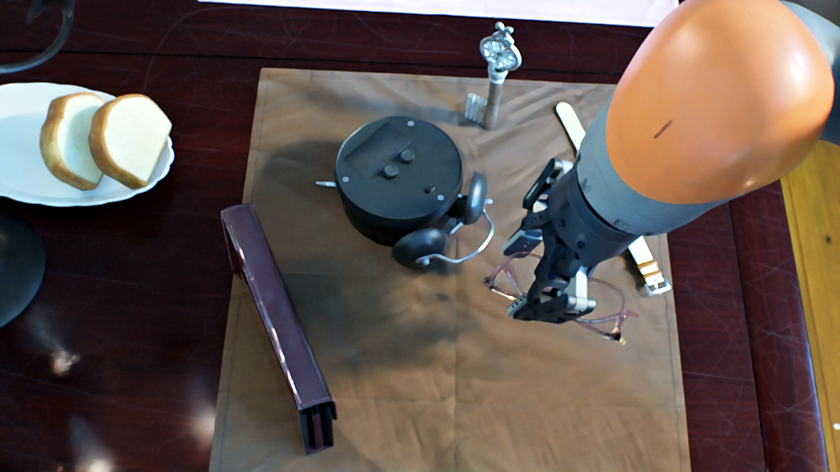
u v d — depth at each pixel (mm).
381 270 989
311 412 830
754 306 987
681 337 967
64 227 999
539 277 866
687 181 686
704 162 663
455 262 966
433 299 975
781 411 931
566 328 966
